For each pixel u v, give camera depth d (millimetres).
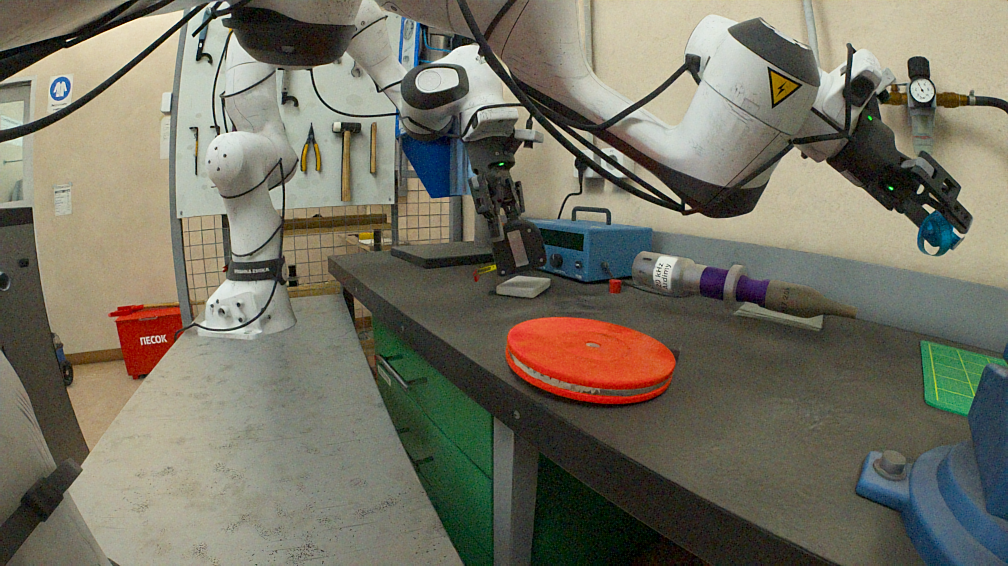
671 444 256
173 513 223
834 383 311
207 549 201
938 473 128
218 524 229
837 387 302
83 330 1770
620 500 253
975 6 249
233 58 580
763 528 160
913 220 288
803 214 606
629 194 966
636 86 894
